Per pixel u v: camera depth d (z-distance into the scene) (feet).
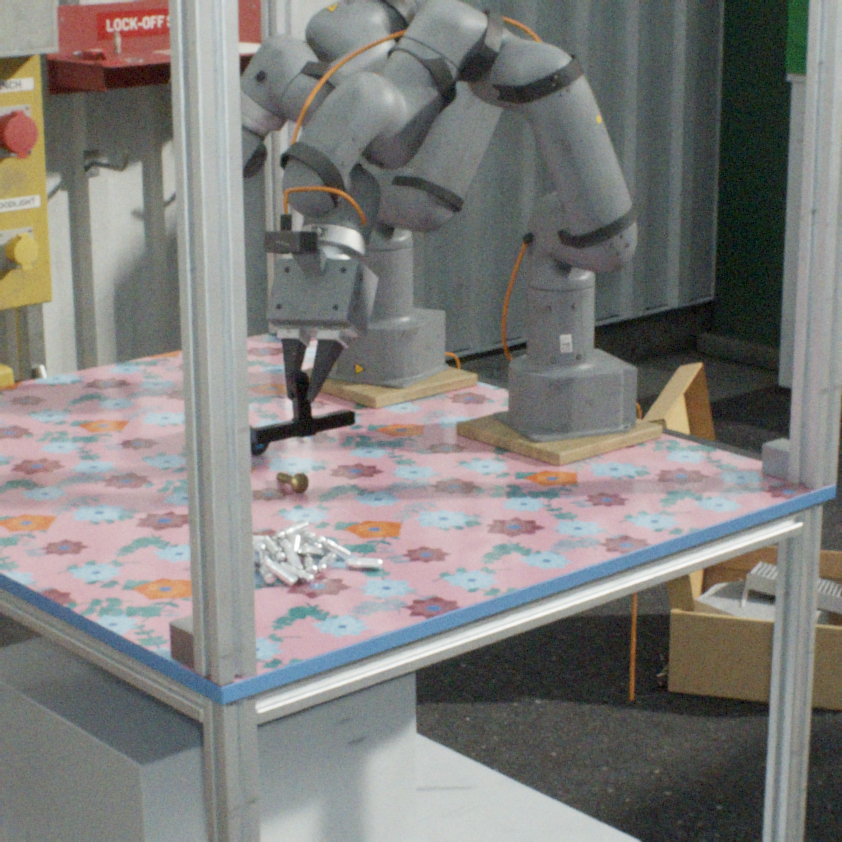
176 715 7.282
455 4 7.169
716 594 11.916
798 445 7.237
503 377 16.615
